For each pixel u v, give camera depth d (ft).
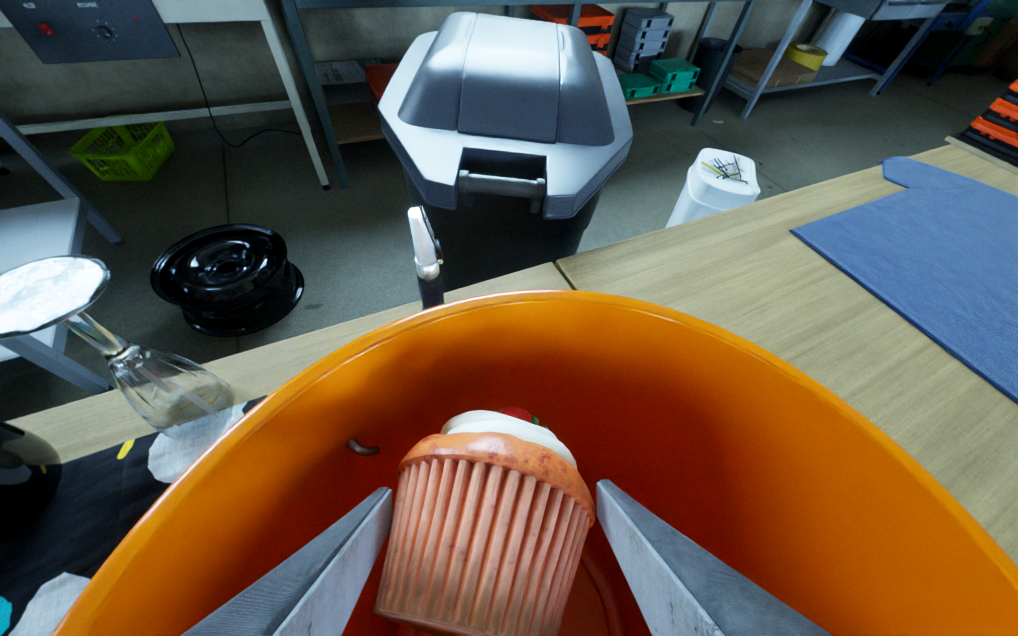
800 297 1.887
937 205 2.563
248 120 7.013
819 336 1.738
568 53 2.306
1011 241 2.376
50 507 1.052
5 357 3.191
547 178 1.878
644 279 1.855
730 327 1.718
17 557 0.980
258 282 4.240
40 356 3.213
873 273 2.039
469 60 2.132
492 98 2.079
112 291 4.572
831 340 1.730
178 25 5.423
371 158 6.859
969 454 1.441
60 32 3.696
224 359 1.378
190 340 4.275
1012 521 1.299
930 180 2.781
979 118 6.281
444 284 3.206
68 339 4.137
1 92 5.442
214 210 5.616
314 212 5.808
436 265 1.302
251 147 6.698
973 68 14.770
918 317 1.859
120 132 6.169
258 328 4.417
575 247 2.885
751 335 1.701
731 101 10.228
